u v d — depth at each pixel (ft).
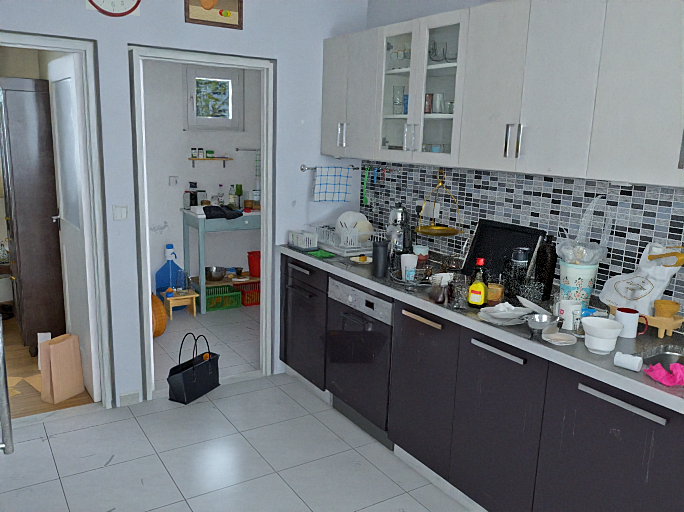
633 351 6.872
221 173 18.511
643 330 7.381
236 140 18.562
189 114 17.644
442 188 11.226
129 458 9.701
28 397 11.741
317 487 9.084
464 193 10.747
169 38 10.654
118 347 11.258
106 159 10.483
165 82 17.065
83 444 10.079
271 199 12.377
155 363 13.658
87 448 9.958
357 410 10.671
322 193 12.719
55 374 11.411
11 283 16.358
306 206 12.863
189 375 11.714
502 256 9.832
